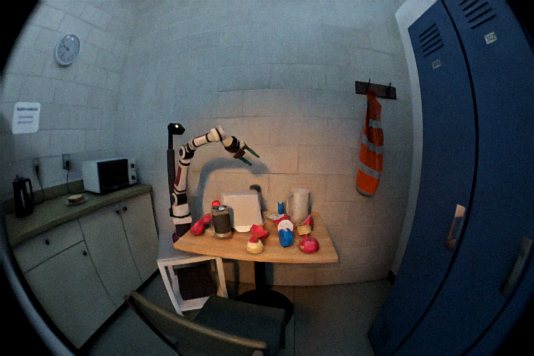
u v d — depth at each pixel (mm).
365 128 1120
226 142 746
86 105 934
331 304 1154
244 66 1224
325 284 1406
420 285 484
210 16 1173
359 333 809
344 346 726
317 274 1396
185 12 1174
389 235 1308
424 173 592
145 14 1185
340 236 1337
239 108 1268
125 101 1326
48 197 556
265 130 1276
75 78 719
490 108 223
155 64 1261
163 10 1174
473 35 187
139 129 1348
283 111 1250
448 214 427
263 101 1250
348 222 1318
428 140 561
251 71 1226
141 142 1361
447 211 434
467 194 344
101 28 777
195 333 273
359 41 1126
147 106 1315
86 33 627
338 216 1317
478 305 154
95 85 985
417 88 1051
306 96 1224
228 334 266
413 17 805
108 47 982
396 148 1218
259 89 1240
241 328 563
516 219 124
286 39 1173
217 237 902
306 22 1138
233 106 1269
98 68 957
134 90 1305
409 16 847
